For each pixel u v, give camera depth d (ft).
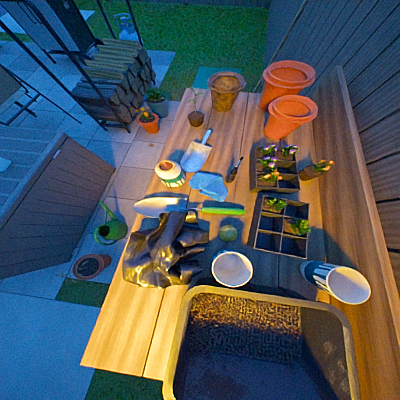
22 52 7.398
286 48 4.035
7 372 2.994
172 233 0.973
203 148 1.558
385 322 0.758
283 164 1.406
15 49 7.505
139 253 1.152
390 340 0.726
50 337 3.200
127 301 1.084
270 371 0.877
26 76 6.658
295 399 0.748
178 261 1.059
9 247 2.493
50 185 2.930
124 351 0.979
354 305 0.913
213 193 1.323
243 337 0.996
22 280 3.602
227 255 1.159
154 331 1.021
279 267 1.166
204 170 1.502
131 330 1.020
